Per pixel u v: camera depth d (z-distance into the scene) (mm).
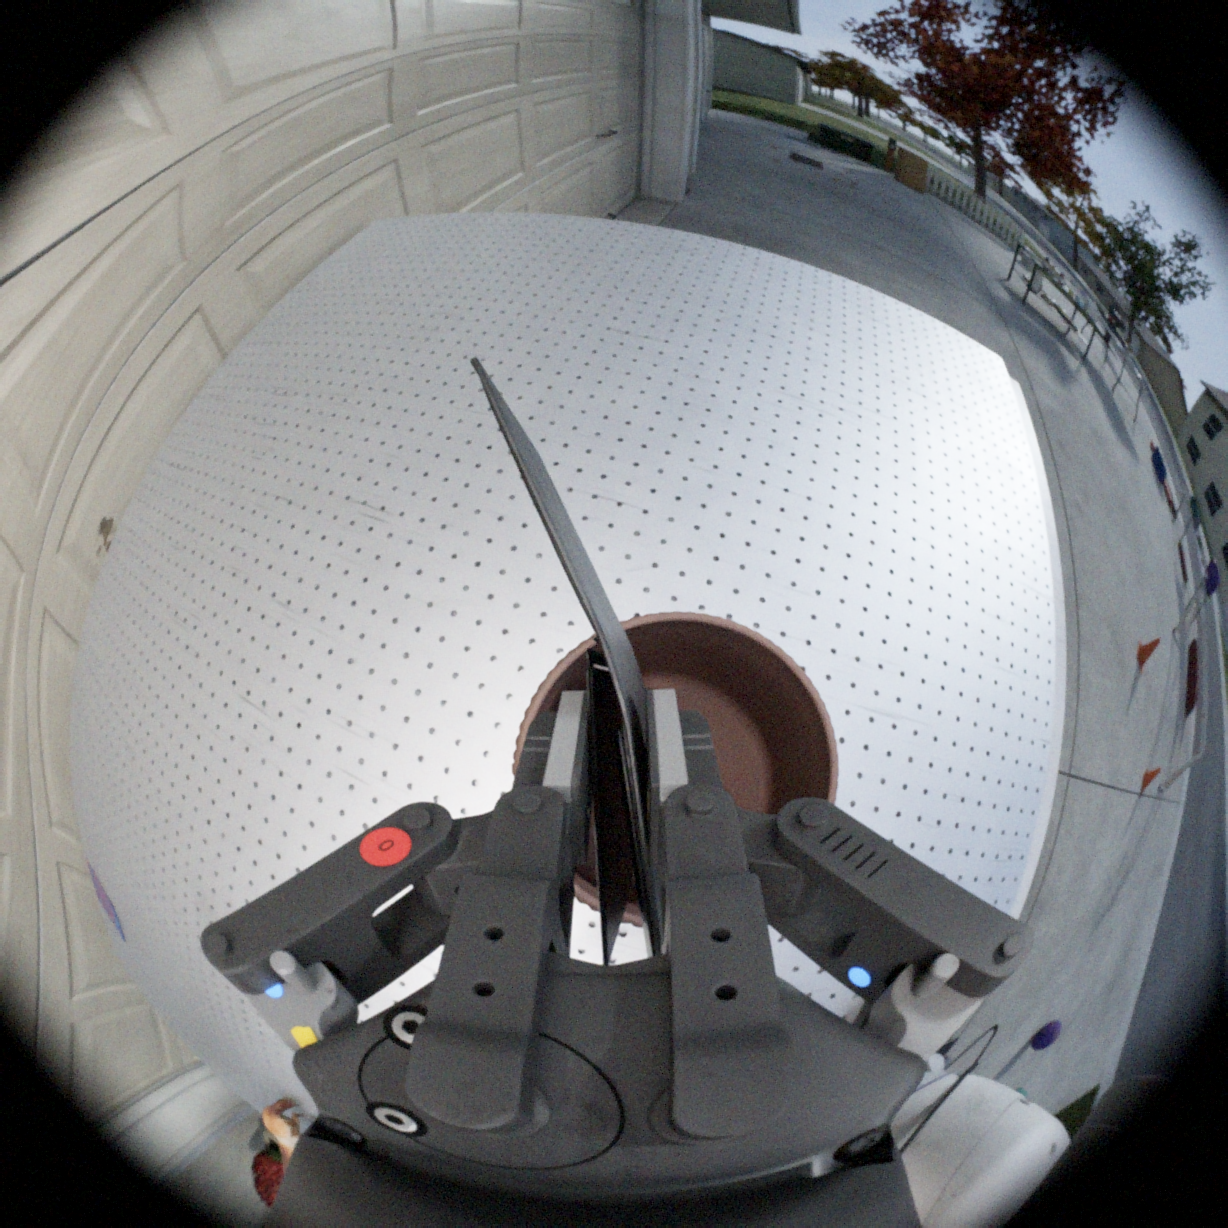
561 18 410
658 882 109
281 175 469
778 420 543
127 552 484
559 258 682
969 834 365
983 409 581
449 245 719
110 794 342
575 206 1726
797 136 3800
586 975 54
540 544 478
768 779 354
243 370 612
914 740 405
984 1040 586
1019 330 2097
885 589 463
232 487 515
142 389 483
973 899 52
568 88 1069
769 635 445
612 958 349
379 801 385
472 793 391
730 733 371
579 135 1393
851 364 592
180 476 531
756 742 366
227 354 668
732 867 69
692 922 55
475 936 53
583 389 557
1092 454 1690
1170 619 1295
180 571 470
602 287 644
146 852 325
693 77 1400
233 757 391
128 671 416
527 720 242
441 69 510
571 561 113
